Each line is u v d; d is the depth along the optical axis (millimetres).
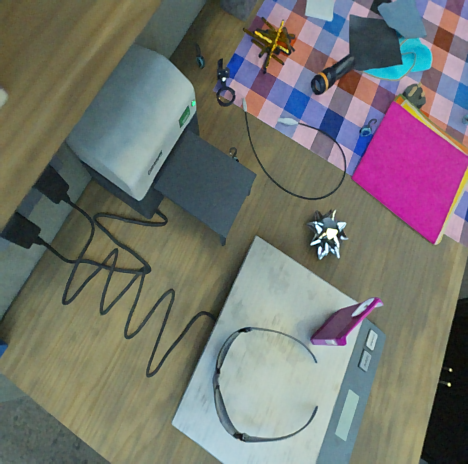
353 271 607
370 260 615
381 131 687
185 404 470
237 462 452
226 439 460
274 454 457
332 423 491
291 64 735
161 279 585
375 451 523
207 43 741
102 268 585
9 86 147
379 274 608
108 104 493
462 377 1059
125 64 522
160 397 530
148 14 183
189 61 724
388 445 527
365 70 735
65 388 526
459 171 669
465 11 811
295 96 711
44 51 154
